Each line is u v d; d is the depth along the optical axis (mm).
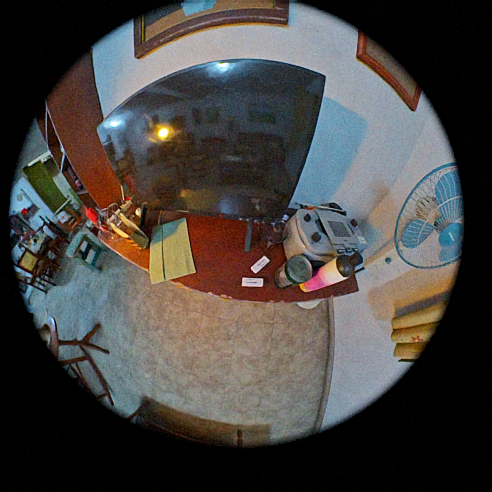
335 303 571
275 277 266
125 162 230
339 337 330
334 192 432
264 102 119
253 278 282
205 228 417
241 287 275
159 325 527
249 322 638
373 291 275
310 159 356
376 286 267
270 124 150
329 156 316
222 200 318
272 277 291
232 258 337
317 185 436
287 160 199
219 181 270
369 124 130
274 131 159
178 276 280
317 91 74
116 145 176
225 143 194
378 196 325
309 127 133
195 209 365
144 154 215
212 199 320
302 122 131
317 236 225
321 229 281
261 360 396
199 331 562
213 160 228
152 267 283
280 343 487
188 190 305
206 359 394
